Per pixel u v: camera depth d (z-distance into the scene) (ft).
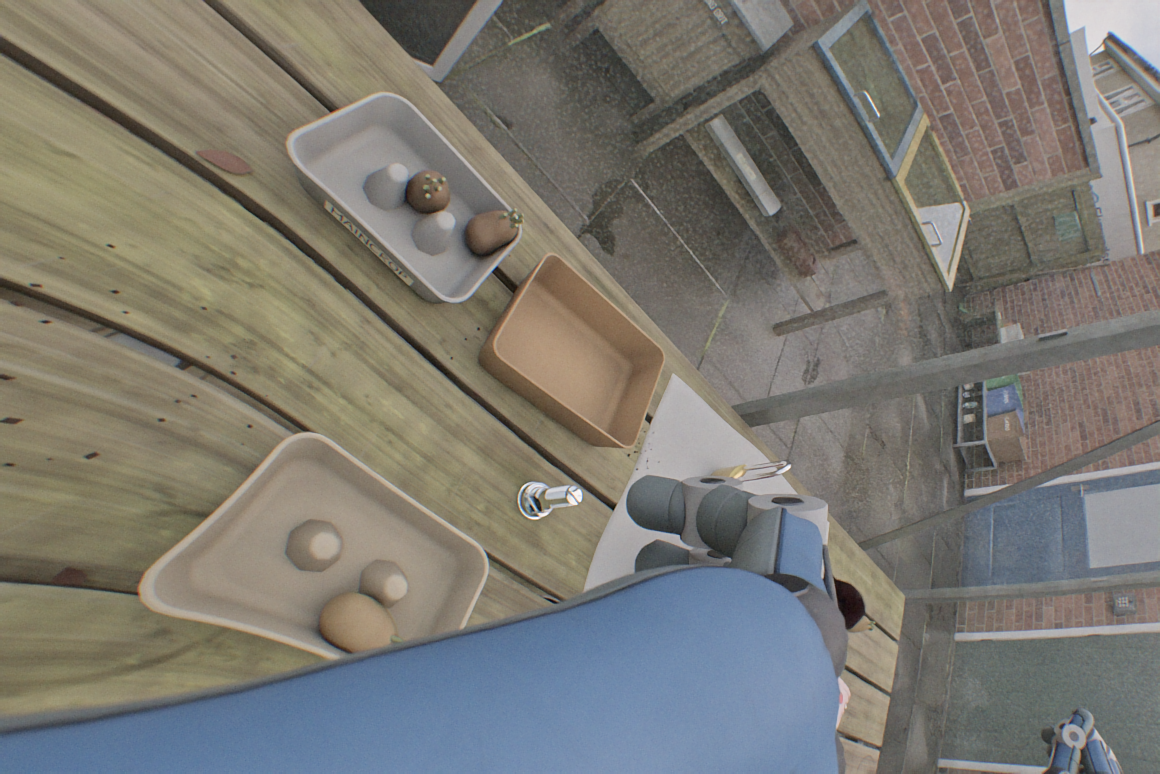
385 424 1.048
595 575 1.454
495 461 1.270
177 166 0.807
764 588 0.295
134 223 0.760
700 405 1.960
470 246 1.229
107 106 0.785
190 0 0.874
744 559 0.403
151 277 0.759
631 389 1.625
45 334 0.688
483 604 1.165
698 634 0.236
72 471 0.679
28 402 0.670
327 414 0.943
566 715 0.174
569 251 1.570
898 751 8.803
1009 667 10.985
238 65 0.896
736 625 0.253
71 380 0.692
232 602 0.747
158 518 0.721
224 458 0.788
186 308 0.780
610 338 1.603
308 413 0.911
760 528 0.472
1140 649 9.459
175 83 0.831
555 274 1.405
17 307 0.681
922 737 9.819
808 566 0.408
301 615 0.827
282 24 0.963
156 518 0.720
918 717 9.758
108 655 0.678
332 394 0.956
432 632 1.018
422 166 1.161
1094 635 10.232
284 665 0.804
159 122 0.805
